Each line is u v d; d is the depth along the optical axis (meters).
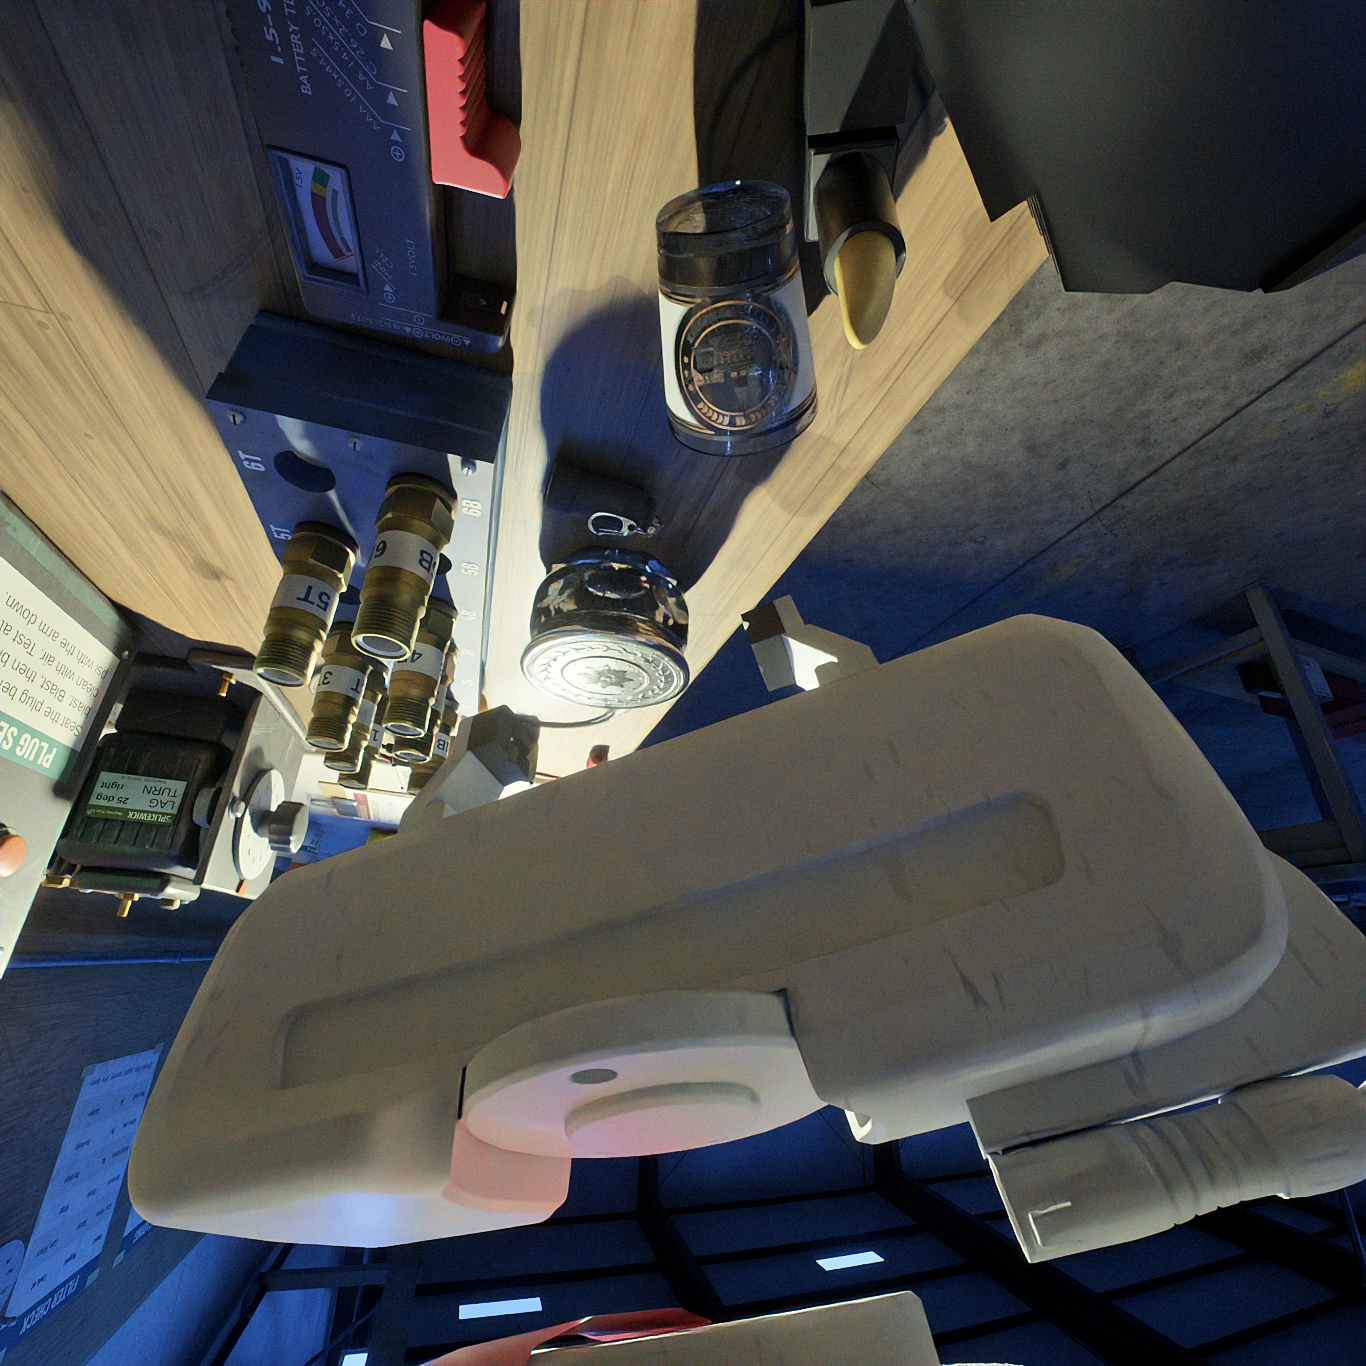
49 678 0.312
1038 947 0.074
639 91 0.139
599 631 0.278
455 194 0.160
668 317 0.161
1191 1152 0.064
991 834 0.089
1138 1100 0.070
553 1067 0.073
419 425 0.192
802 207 0.141
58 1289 0.904
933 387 0.214
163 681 0.453
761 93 0.138
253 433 0.183
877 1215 12.623
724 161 0.152
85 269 0.178
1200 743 3.117
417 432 0.191
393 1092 0.086
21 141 0.146
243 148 0.149
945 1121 0.085
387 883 0.125
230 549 0.314
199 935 1.289
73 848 0.404
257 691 0.465
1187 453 1.340
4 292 0.184
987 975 0.074
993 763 0.095
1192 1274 10.393
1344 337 1.057
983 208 0.159
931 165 0.150
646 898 0.101
